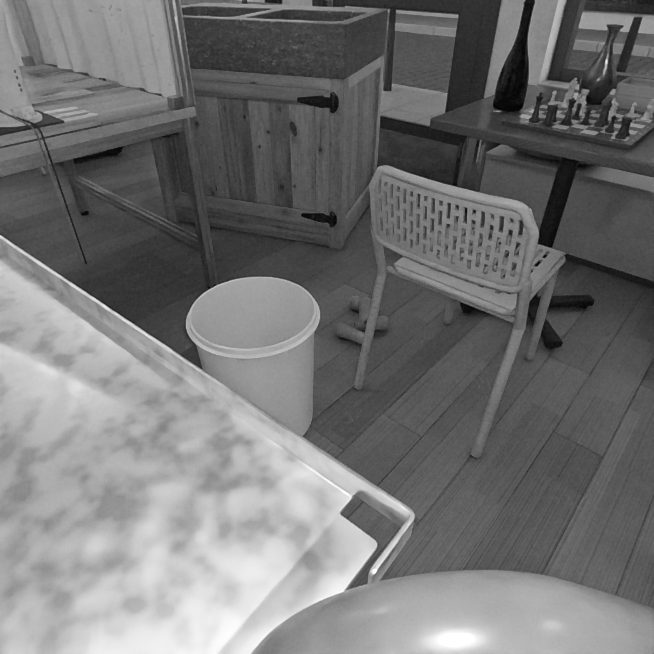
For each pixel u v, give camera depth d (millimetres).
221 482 283
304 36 1886
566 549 1192
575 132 1355
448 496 1307
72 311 418
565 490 1323
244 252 2371
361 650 96
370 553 250
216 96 2151
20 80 1310
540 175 2190
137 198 2888
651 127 1398
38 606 229
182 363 340
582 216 2151
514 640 92
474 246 1088
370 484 259
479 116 1538
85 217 2677
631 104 1599
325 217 2314
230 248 2403
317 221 2341
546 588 103
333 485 282
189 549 251
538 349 1797
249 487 281
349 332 1800
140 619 225
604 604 105
